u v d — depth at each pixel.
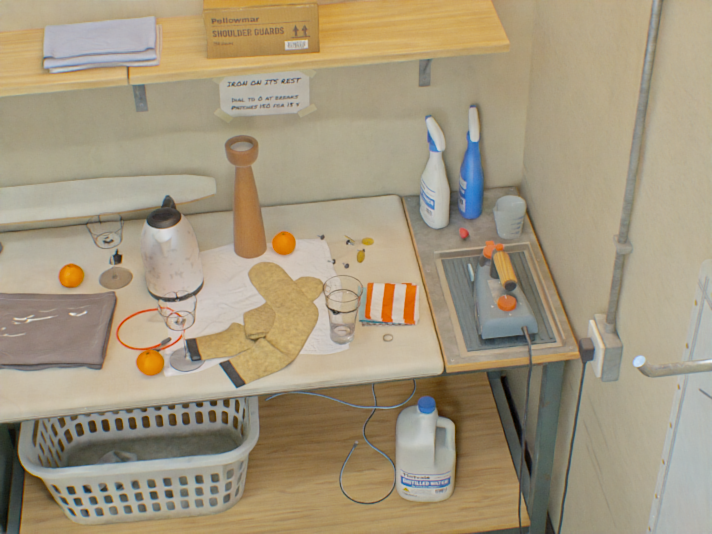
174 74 2.651
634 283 2.388
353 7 2.840
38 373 2.748
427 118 3.012
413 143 3.136
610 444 2.667
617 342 2.505
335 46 2.713
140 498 3.277
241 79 2.954
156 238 2.807
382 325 2.833
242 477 3.188
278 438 3.429
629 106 2.309
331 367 2.741
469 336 2.806
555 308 2.888
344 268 2.991
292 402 3.529
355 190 3.207
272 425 3.465
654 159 2.201
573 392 2.937
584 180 2.660
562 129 2.795
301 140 3.088
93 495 3.112
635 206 2.334
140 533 3.197
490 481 3.298
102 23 2.751
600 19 2.432
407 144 3.136
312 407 3.513
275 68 2.672
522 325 2.763
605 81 2.441
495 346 2.785
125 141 3.026
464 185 3.081
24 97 2.914
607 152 2.475
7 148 2.997
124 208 2.976
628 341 2.464
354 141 3.110
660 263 2.226
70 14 2.794
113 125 2.993
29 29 2.799
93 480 3.062
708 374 1.885
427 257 3.036
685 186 2.062
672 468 2.097
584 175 2.656
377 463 3.353
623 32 2.300
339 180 3.181
